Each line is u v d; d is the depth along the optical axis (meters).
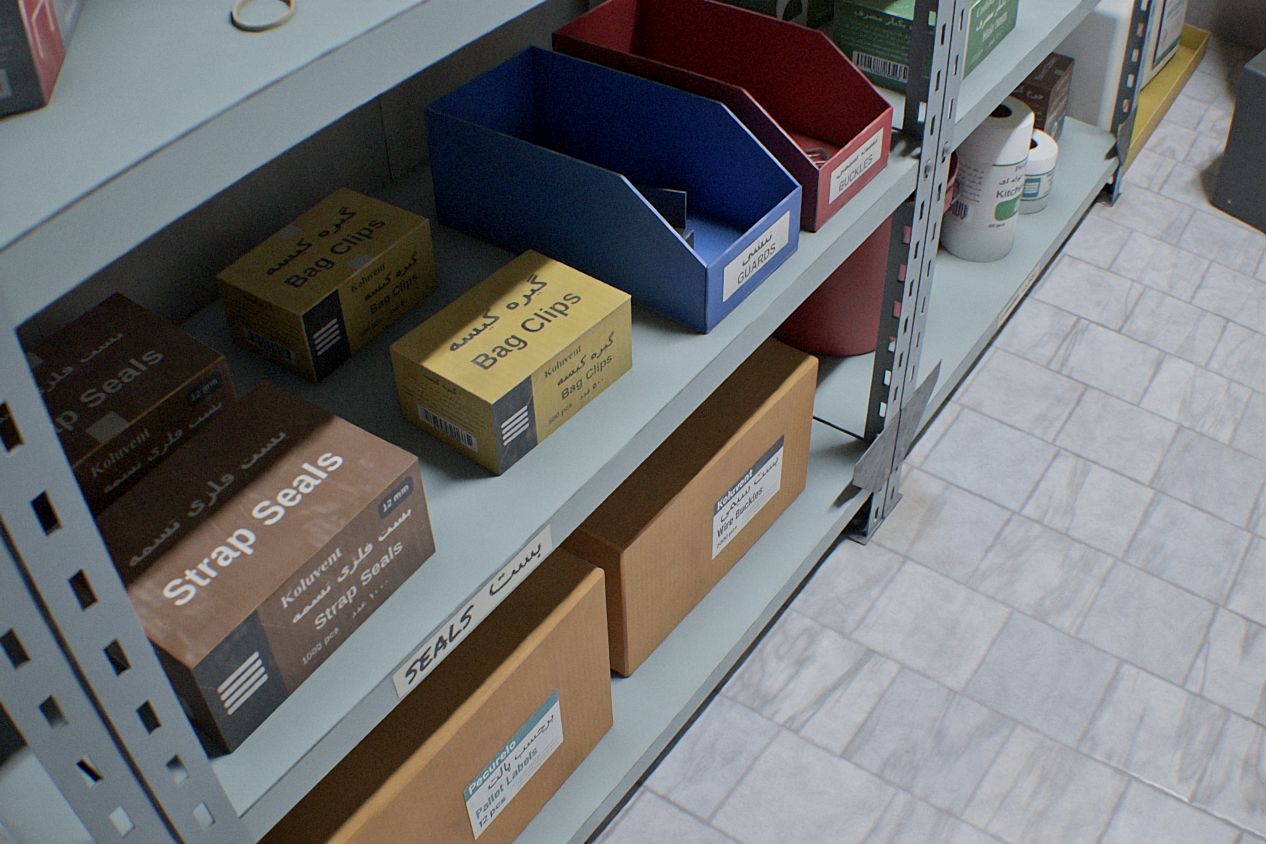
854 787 1.326
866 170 1.163
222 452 0.799
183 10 0.580
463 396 0.877
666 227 0.973
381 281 1.003
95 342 0.887
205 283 1.080
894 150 1.225
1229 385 1.788
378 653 0.792
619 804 1.319
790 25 1.171
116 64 0.540
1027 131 1.678
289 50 0.537
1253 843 1.232
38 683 0.527
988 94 1.321
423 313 1.046
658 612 1.286
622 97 1.115
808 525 1.446
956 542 1.580
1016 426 1.733
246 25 0.554
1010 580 1.531
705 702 1.414
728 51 1.234
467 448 0.914
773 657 1.458
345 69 0.548
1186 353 1.844
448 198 1.113
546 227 1.057
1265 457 1.674
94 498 0.818
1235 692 1.385
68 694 0.546
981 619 1.488
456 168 1.082
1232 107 2.436
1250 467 1.660
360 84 0.560
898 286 1.373
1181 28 2.516
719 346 1.007
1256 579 1.512
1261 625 1.456
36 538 0.498
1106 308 1.927
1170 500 1.620
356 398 0.971
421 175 1.206
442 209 1.127
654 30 1.273
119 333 0.894
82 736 0.564
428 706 0.988
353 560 0.775
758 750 1.365
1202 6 2.689
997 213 1.755
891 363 1.445
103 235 0.473
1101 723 1.369
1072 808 1.289
